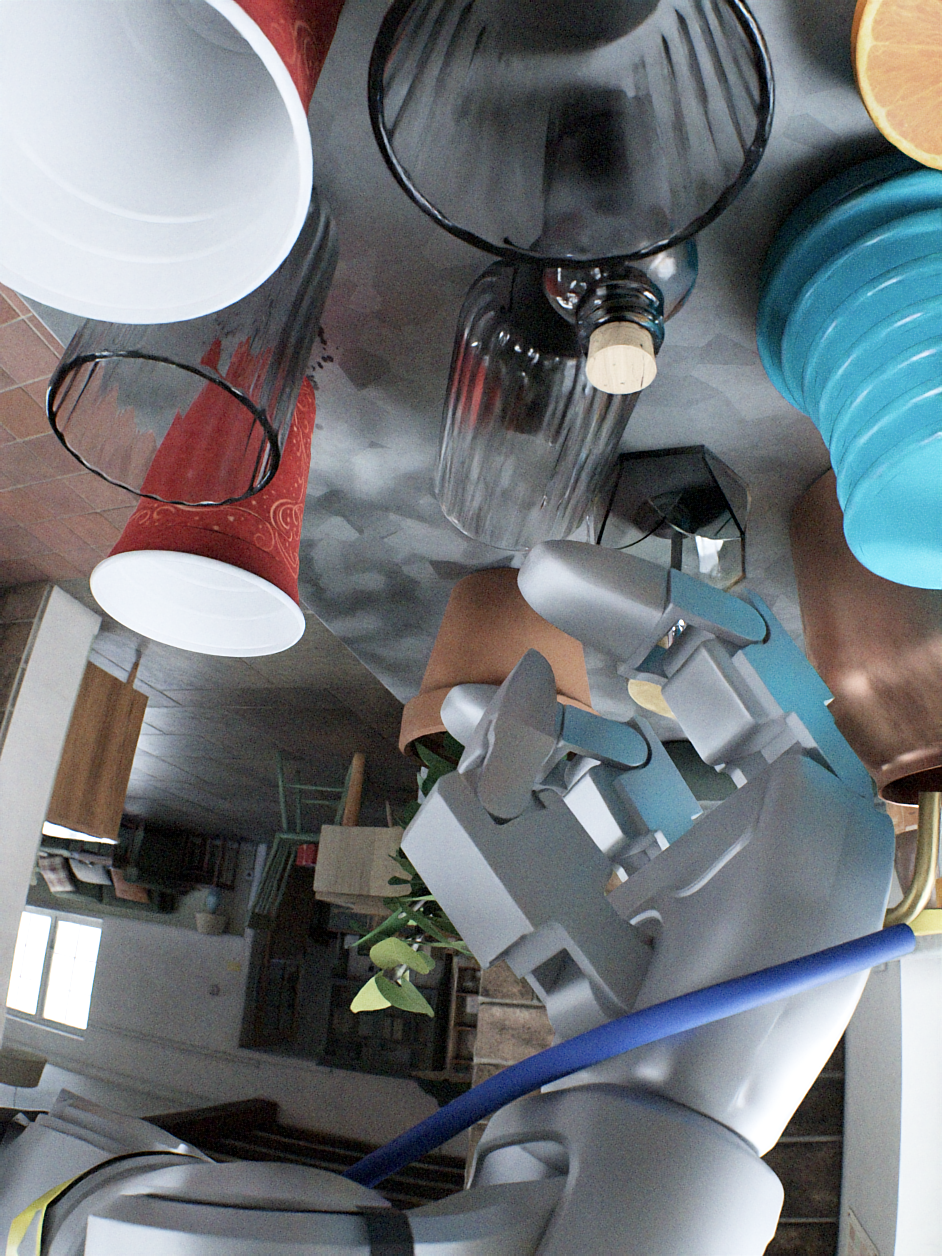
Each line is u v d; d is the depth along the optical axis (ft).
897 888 3.108
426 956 1.291
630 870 0.704
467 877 0.480
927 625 0.873
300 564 1.459
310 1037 29.996
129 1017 21.872
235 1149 15.579
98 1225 0.256
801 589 1.133
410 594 1.547
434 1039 18.760
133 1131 0.566
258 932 22.497
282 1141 16.857
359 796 11.969
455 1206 0.351
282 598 0.813
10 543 6.564
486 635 1.334
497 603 1.371
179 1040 21.206
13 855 6.574
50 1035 22.144
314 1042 29.865
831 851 0.444
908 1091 2.728
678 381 0.945
